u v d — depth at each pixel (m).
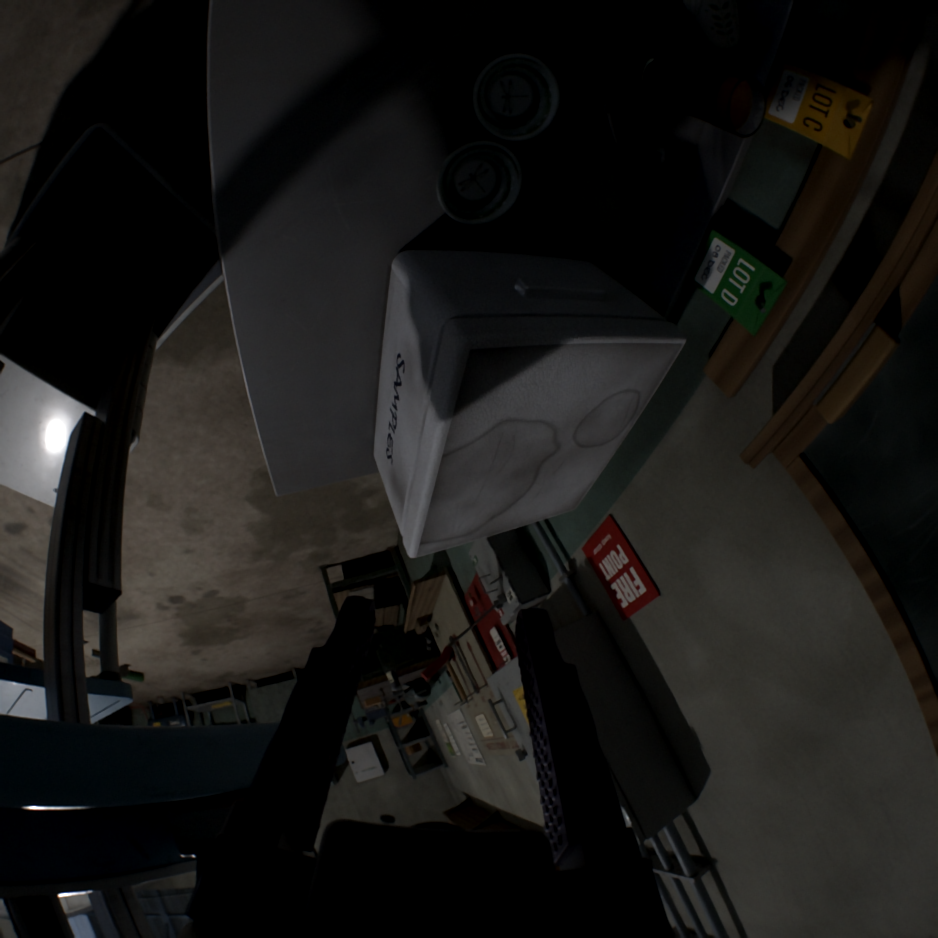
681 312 0.552
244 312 0.384
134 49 0.402
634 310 0.414
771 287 0.359
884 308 0.250
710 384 0.541
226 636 3.114
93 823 0.172
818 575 0.415
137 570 1.941
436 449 0.398
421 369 0.383
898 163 0.169
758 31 0.202
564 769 0.082
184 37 0.448
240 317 0.387
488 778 2.321
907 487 0.271
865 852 0.241
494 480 0.489
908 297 0.218
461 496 0.487
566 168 0.381
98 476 0.451
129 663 2.843
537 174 0.379
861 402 0.313
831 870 0.289
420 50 0.231
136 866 0.175
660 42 0.250
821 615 0.411
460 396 0.349
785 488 0.455
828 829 0.330
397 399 0.467
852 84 0.153
